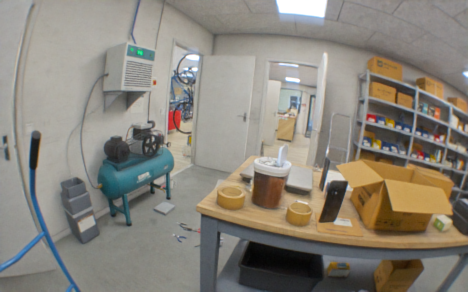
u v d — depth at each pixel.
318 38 2.747
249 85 3.065
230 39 3.289
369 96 2.279
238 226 0.651
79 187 1.243
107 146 1.573
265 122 6.082
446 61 1.229
